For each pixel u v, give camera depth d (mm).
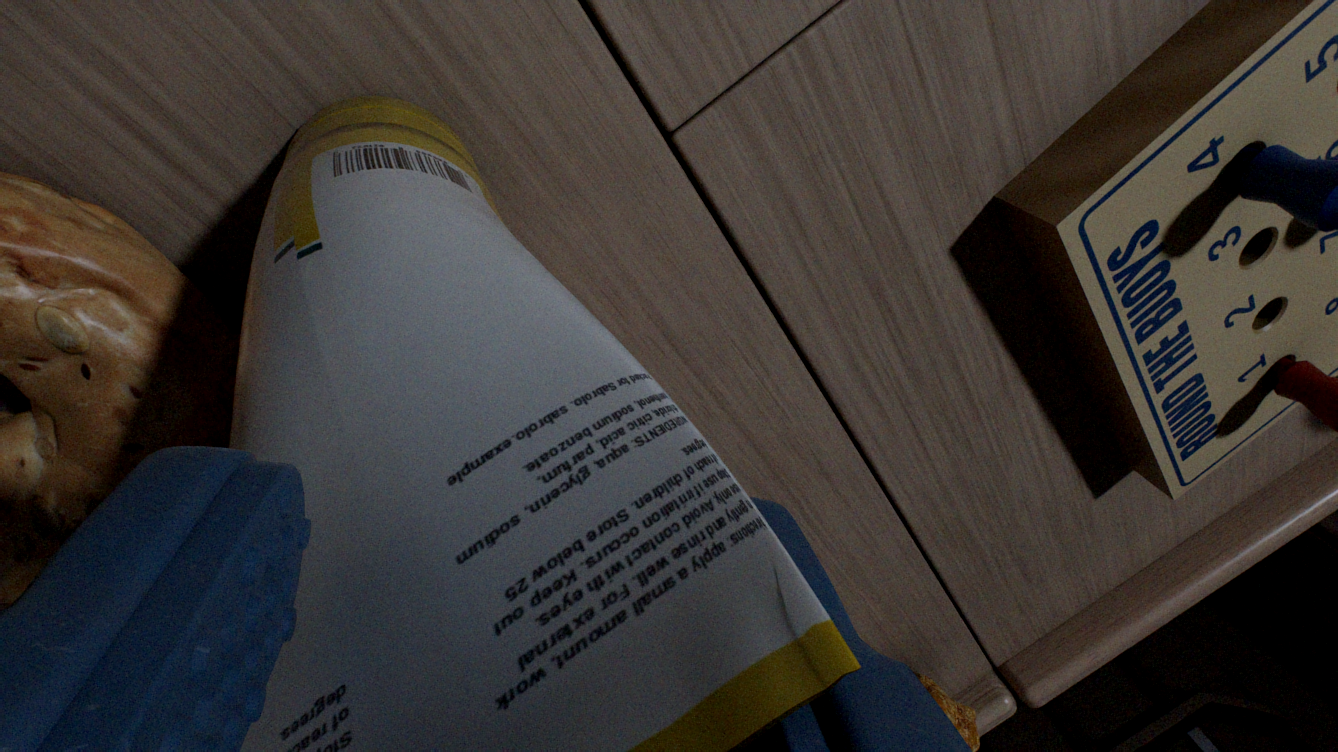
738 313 200
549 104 153
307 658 64
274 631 56
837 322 214
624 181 168
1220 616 2181
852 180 188
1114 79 198
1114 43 192
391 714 57
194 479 51
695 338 200
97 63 125
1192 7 194
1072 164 195
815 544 271
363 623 63
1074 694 2253
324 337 82
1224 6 191
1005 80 187
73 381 126
